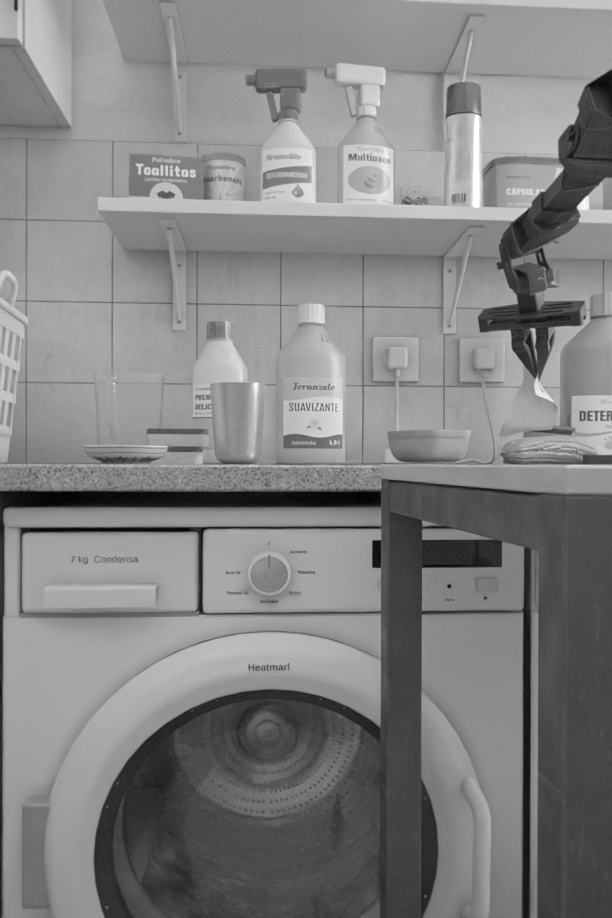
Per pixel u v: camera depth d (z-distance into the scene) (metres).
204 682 0.942
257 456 1.193
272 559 0.967
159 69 1.565
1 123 1.523
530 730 1.024
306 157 1.403
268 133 1.580
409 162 1.592
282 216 1.341
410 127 1.600
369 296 1.587
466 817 0.966
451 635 1.011
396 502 0.851
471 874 0.968
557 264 1.613
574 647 0.448
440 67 1.573
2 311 1.231
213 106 1.573
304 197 1.402
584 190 1.019
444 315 1.593
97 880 0.944
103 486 0.937
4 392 1.287
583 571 0.448
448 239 1.475
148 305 1.558
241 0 1.348
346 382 1.585
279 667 0.947
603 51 1.510
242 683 0.949
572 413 1.444
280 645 0.958
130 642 0.983
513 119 1.614
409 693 0.886
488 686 1.015
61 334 1.546
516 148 1.615
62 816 0.934
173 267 1.455
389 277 1.590
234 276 1.569
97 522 0.976
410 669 0.886
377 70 1.432
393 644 0.884
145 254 1.557
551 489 0.463
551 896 0.462
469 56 1.530
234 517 0.988
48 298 1.544
